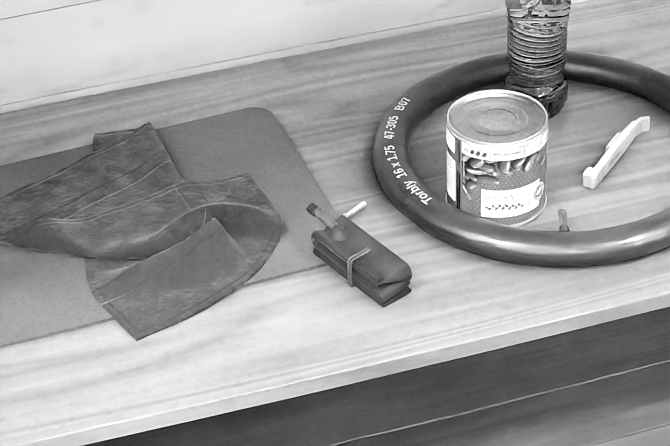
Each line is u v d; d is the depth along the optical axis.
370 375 1.469
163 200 1.657
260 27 1.902
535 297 1.525
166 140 1.759
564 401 1.728
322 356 1.474
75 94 1.880
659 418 1.699
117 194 1.675
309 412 1.736
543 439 1.684
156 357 1.483
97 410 1.430
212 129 1.771
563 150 1.715
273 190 1.675
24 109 1.831
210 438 1.711
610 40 1.890
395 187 1.631
